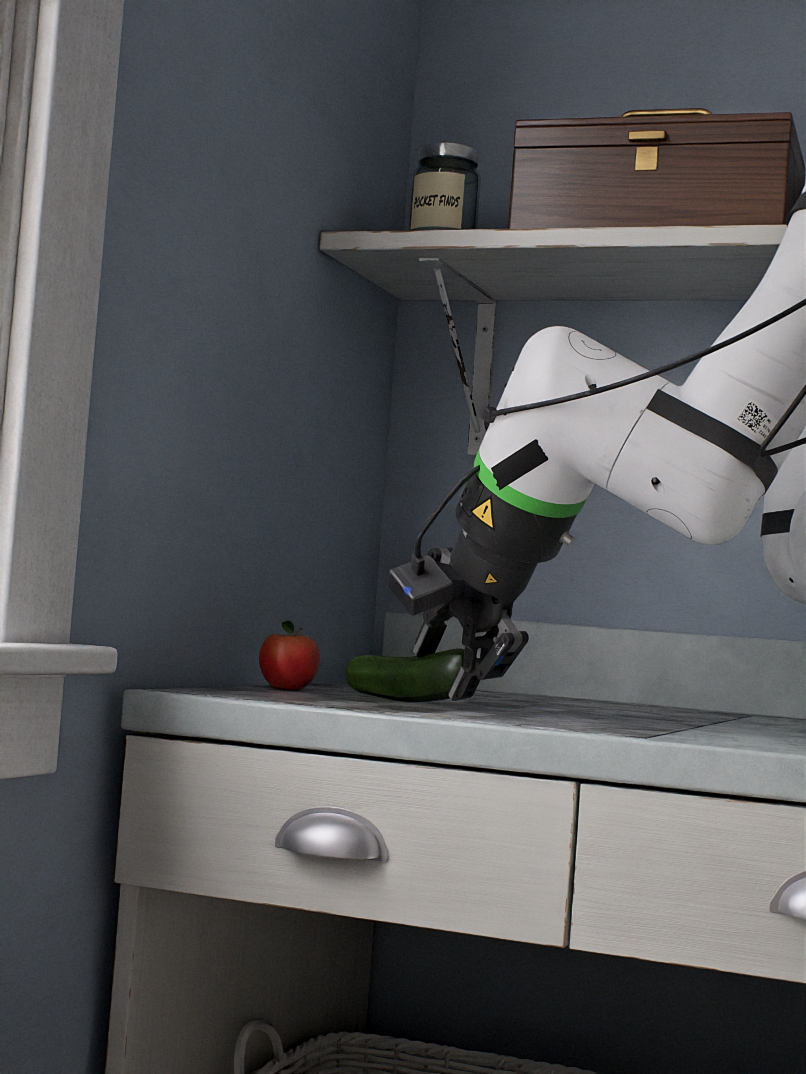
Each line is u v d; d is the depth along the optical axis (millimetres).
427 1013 1999
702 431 1285
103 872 1458
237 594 1686
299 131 1770
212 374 1607
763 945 1231
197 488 1589
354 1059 1797
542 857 1295
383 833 1344
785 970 1224
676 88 1976
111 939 1478
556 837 1293
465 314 2050
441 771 1330
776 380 1291
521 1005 1959
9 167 1274
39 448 1290
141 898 1447
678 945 1253
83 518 1395
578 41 2024
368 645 2047
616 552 1959
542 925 1291
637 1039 1907
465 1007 1983
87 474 1397
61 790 1385
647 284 1879
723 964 1240
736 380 1293
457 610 1478
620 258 1760
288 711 1375
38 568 1298
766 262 1729
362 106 1935
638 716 1617
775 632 1887
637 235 1702
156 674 1531
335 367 1899
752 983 1866
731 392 1291
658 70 1986
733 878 1242
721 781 1245
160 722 1417
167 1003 1504
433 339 2062
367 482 2014
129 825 1427
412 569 1414
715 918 1245
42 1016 1375
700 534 1304
